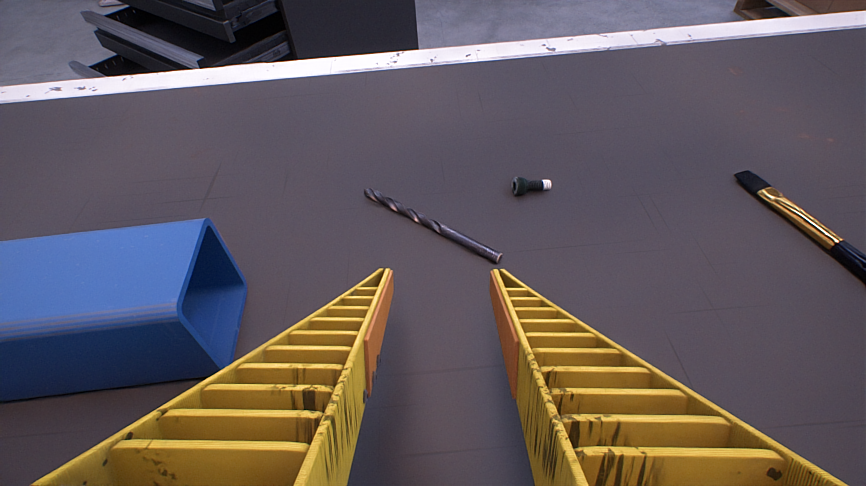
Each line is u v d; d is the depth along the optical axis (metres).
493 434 0.171
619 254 0.226
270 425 0.080
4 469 0.173
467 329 0.202
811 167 0.260
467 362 0.192
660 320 0.200
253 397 0.088
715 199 0.248
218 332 0.205
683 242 0.229
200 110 0.342
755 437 0.074
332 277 0.227
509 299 0.136
